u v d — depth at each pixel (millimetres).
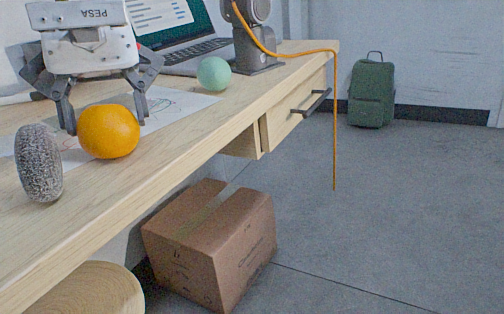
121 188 371
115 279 654
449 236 1285
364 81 2047
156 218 1119
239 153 687
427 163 1731
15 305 273
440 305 1042
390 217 1407
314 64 785
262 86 634
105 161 430
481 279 1109
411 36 1970
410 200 1490
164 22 907
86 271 679
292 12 2079
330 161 1838
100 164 424
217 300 1042
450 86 2001
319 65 816
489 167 1649
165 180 405
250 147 667
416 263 1190
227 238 1003
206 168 1446
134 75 427
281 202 1565
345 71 2235
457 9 1815
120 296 618
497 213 1368
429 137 1964
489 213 1372
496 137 1892
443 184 1567
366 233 1340
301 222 1433
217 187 1242
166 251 1065
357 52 2145
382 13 1982
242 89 629
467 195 1483
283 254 1286
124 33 416
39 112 626
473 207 1412
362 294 1102
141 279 1194
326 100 2382
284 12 2099
